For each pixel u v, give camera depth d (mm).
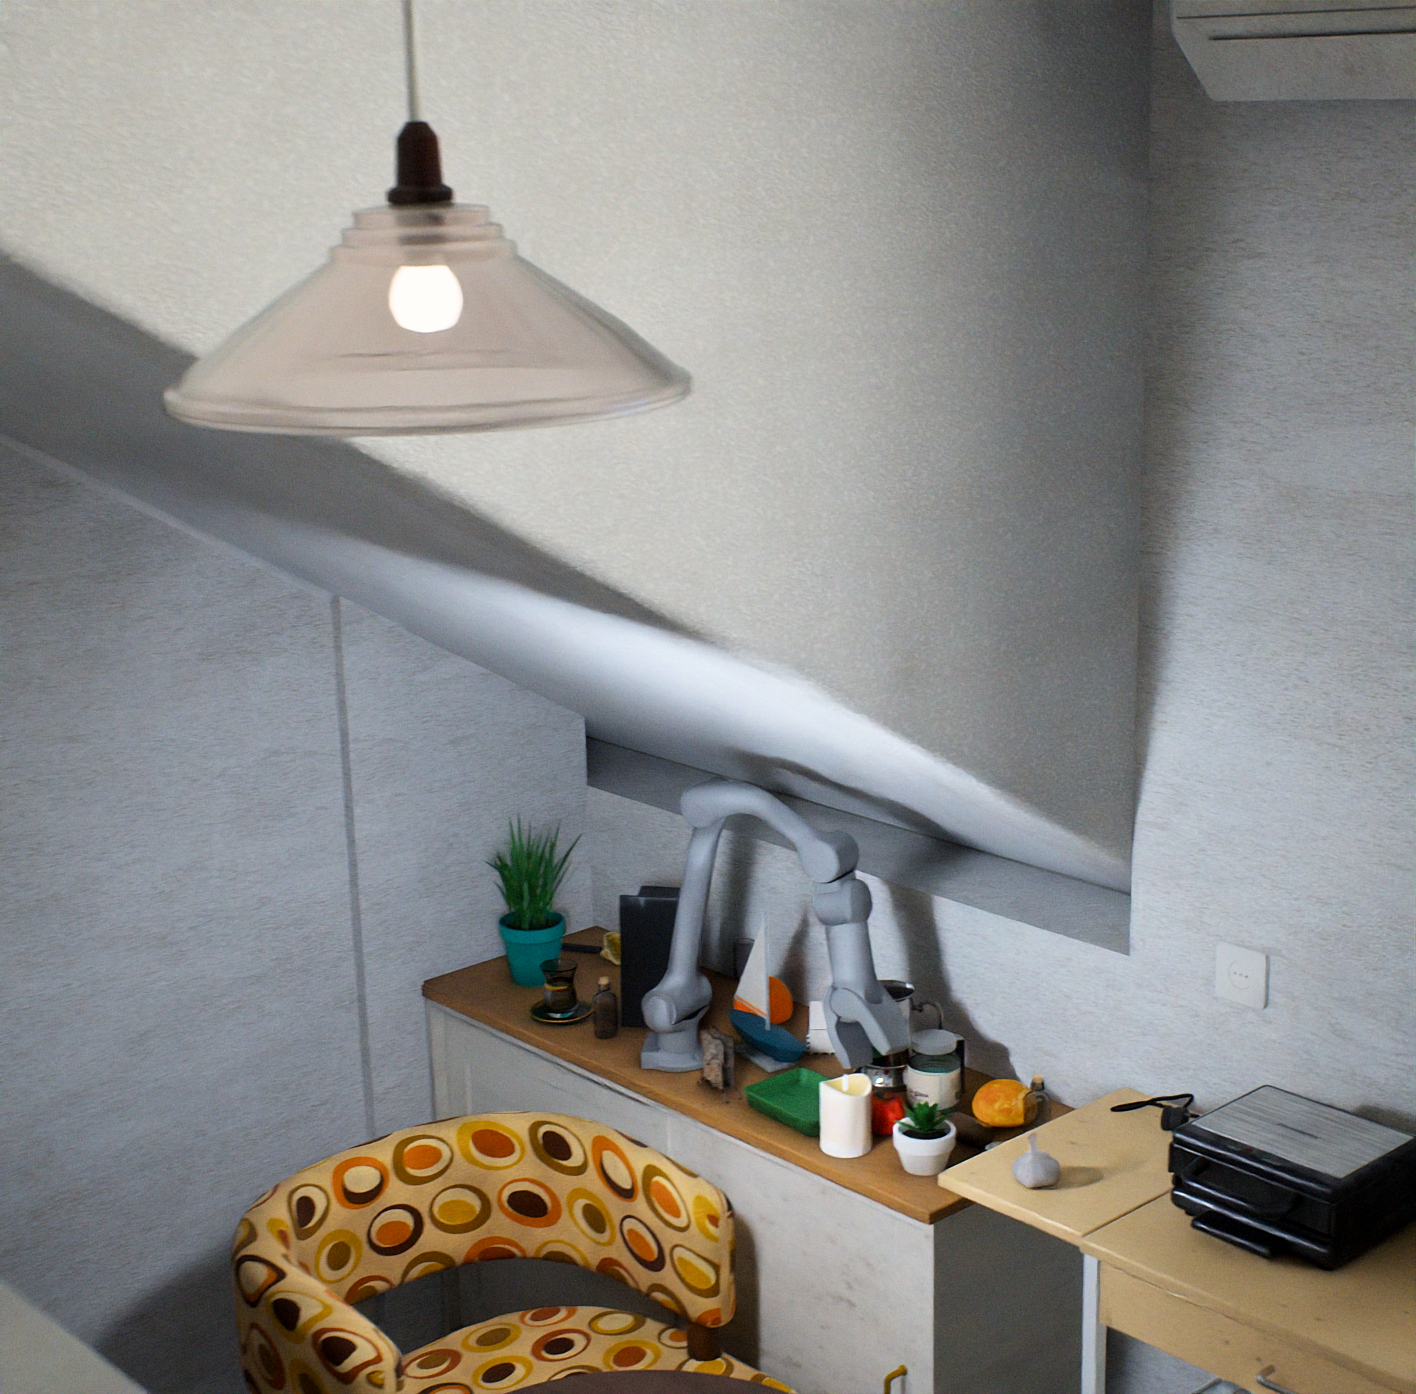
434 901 4174
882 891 3824
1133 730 3362
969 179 2930
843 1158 3440
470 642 3820
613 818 4326
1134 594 3307
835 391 2839
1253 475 3130
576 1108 3944
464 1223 3694
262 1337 3243
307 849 3971
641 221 2591
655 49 2561
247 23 2227
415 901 4107
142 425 2832
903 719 3028
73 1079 3748
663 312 2635
